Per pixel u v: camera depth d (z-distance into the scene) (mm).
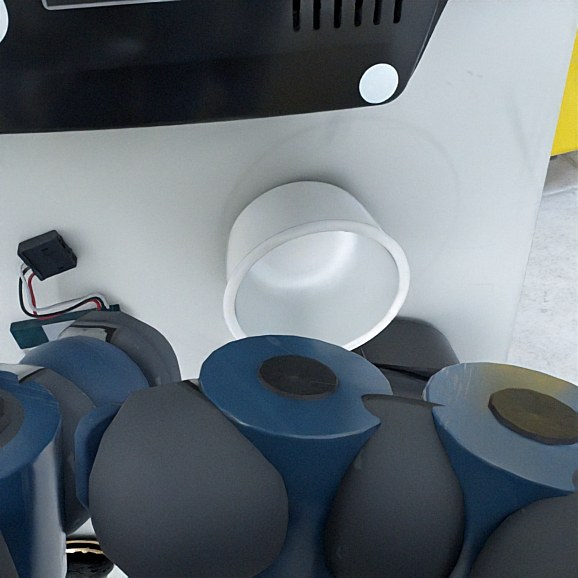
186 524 51
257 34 109
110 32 103
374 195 181
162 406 56
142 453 54
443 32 149
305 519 58
